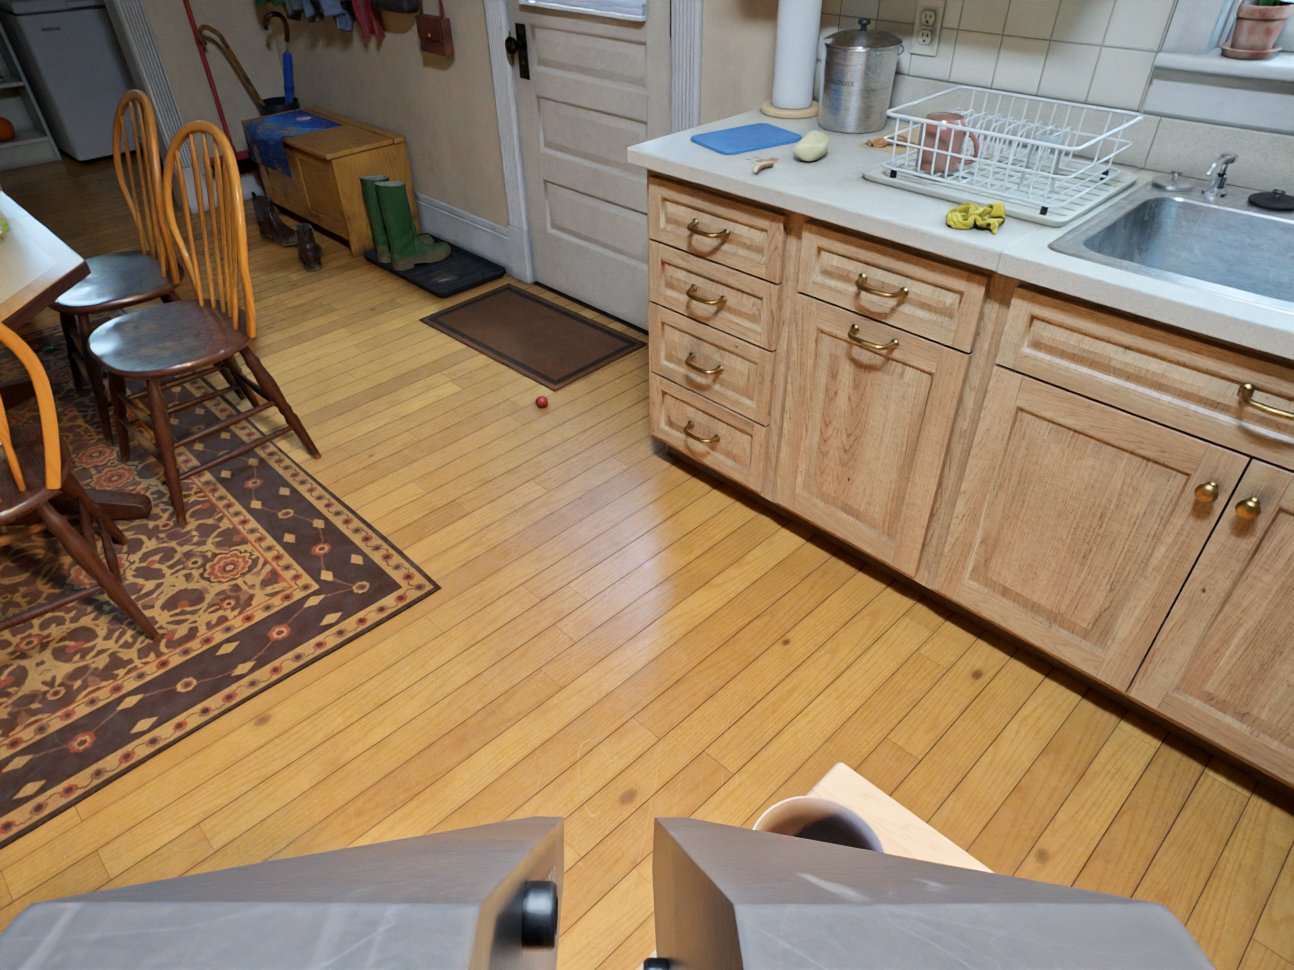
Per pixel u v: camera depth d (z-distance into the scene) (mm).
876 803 616
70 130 4958
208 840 1598
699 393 2202
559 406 2802
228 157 2083
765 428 2082
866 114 1970
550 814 1628
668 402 2321
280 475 2521
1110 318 1368
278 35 4263
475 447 2624
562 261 3384
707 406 2202
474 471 2524
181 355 2213
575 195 3157
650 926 1453
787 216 1763
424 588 2124
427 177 3838
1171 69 1637
